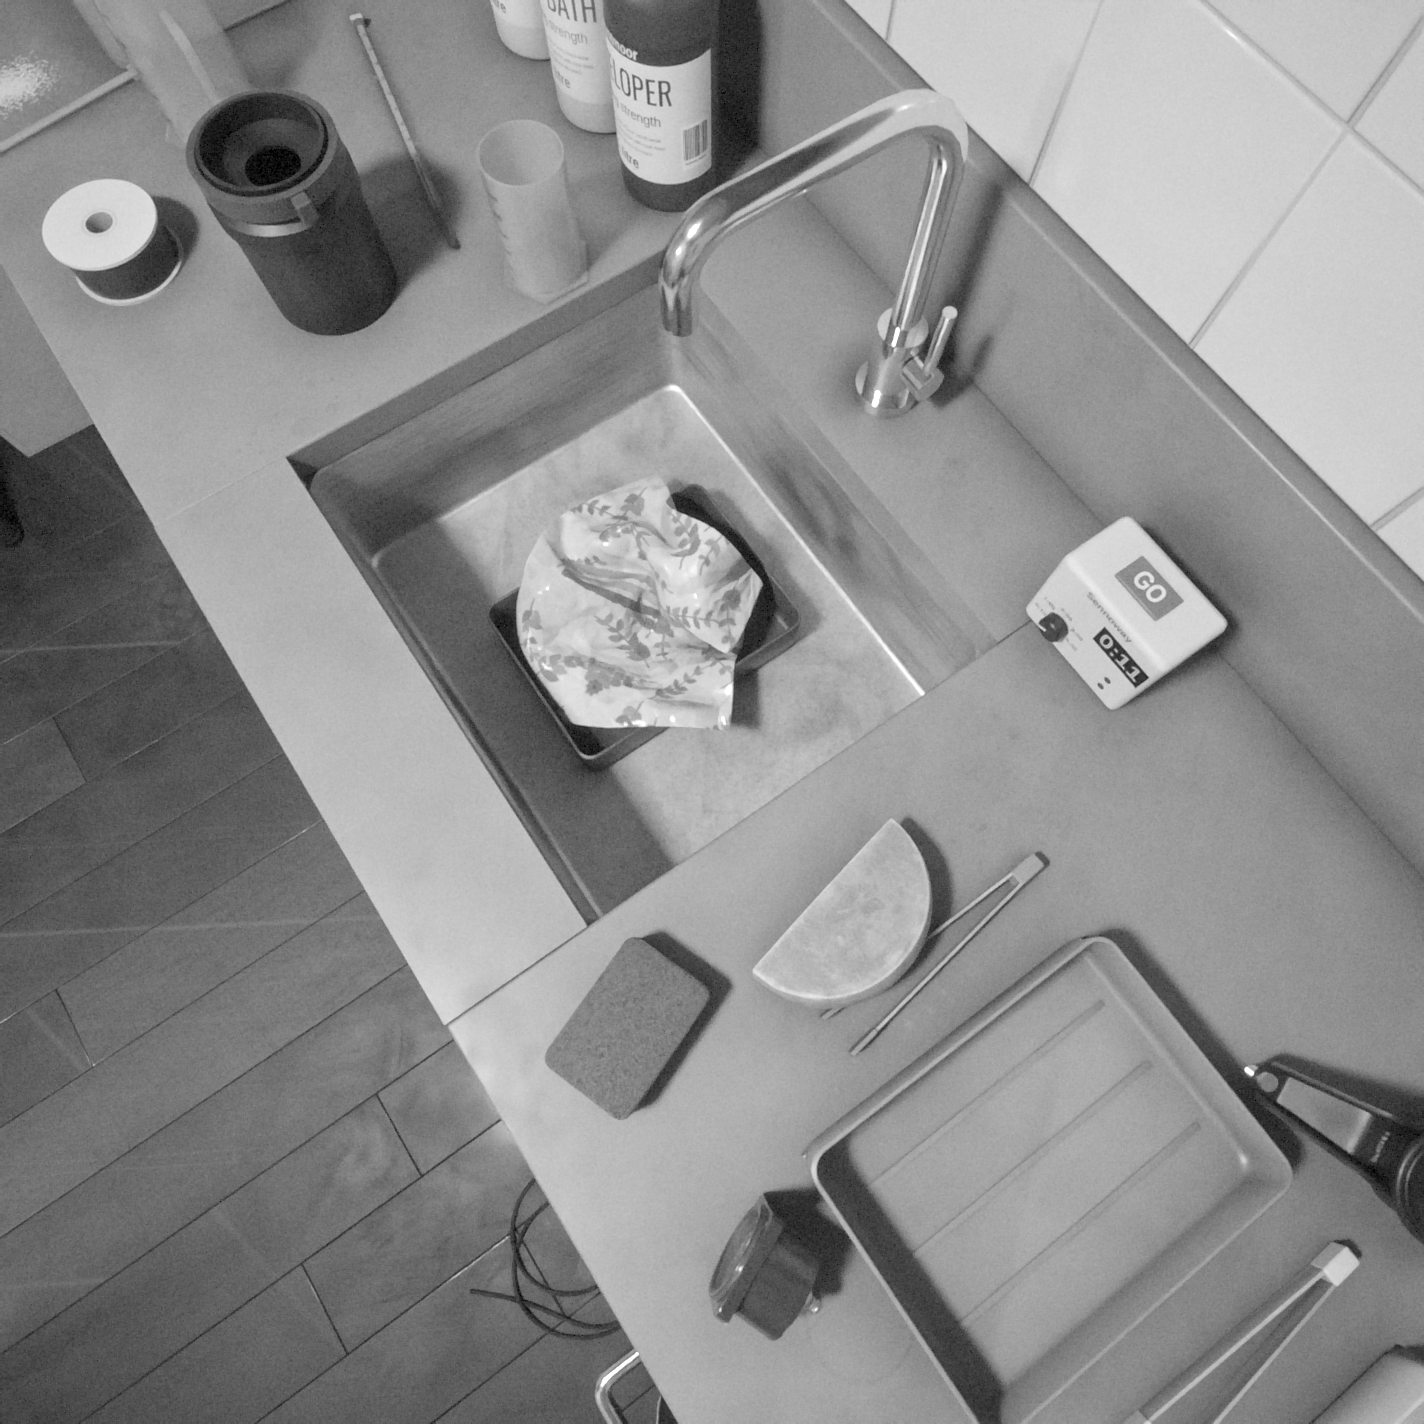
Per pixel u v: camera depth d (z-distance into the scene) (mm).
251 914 1513
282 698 679
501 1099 601
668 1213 583
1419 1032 619
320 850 1545
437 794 659
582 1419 1315
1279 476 561
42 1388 1319
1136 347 597
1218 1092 576
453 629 887
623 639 872
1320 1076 611
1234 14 451
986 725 678
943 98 501
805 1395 555
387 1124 1424
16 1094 1431
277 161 718
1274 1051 615
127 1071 1442
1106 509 711
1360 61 418
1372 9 403
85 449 1761
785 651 884
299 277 707
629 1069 577
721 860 648
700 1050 611
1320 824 660
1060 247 607
